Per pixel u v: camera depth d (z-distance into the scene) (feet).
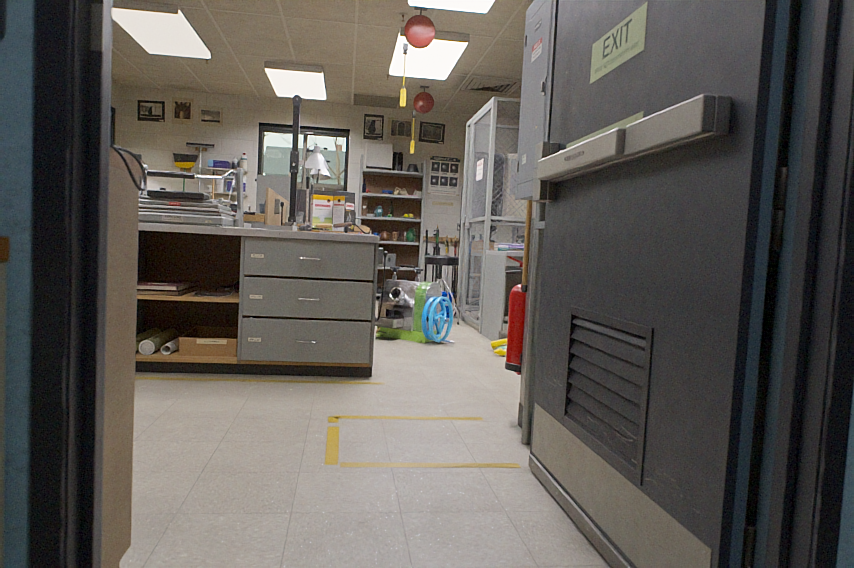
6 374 2.575
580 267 5.830
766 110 3.420
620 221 5.028
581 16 6.085
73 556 2.721
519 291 8.838
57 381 2.575
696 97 3.678
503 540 5.261
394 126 27.375
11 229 2.539
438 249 27.662
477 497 6.145
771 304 3.722
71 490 2.670
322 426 8.231
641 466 4.485
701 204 3.896
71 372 2.618
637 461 4.546
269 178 19.376
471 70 20.884
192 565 4.605
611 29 5.366
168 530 5.128
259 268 10.790
